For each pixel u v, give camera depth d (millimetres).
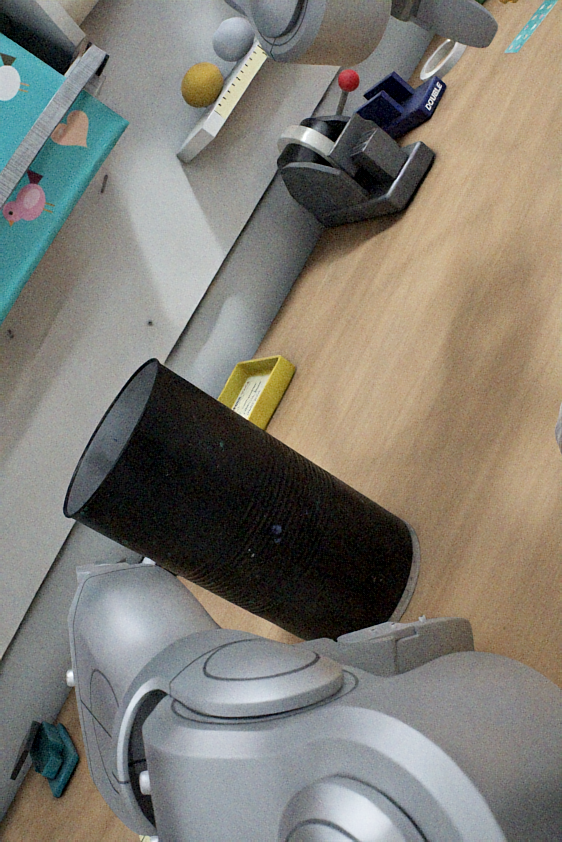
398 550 439
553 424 408
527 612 354
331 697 149
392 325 649
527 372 453
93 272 834
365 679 159
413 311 628
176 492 374
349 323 732
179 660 172
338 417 645
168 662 175
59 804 714
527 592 361
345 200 818
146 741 147
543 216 527
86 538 868
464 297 567
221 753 132
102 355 844
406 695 118
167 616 211
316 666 153
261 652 159
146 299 861
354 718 114
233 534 389
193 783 134
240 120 894
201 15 864
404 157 747
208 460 381
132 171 844
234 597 418
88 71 648
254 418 763
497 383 474
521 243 535
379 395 603
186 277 879
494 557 395
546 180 549
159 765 141
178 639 200
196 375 912
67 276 822
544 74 646
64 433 831
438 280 618
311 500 412
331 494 426
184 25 856
